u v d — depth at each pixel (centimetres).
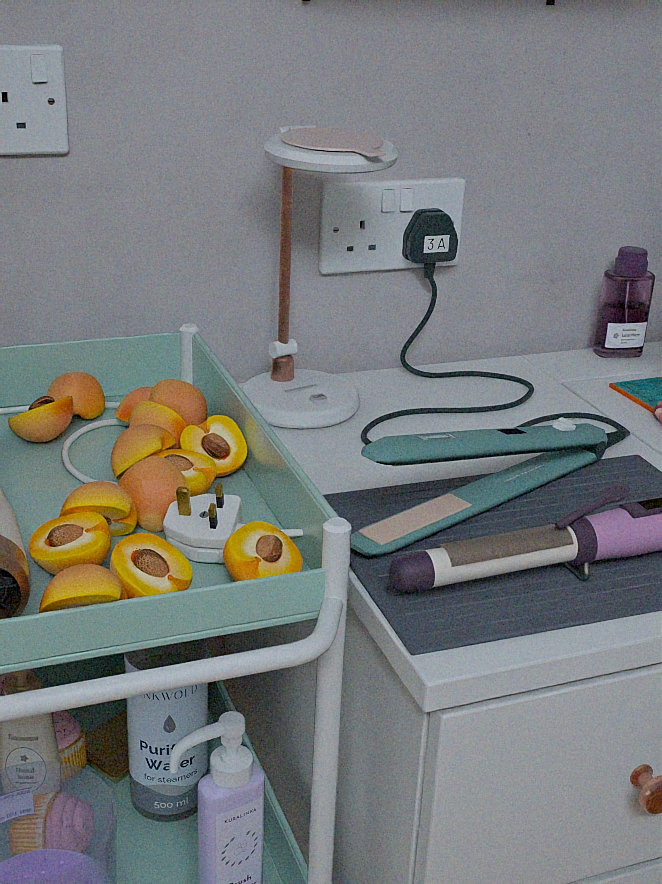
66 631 65.9
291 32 98.4
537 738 72.4
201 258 104.0
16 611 67.4
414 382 110.3
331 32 99.6
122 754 104.8
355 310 111.8
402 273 112.0
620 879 81.7
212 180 101.4
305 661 66.6
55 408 89.8
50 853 87.9
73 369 99.1
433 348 116.9
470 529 83.5
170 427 87.8
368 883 84.5
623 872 81.9
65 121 94.0
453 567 73.0
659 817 80.3
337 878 91.6
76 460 89.7
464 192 109.8
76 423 96.0
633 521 77.8
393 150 89.8
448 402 106.1
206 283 105.2
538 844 76.8
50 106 93.1
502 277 116.3
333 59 100.7
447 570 72.8
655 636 72.7
